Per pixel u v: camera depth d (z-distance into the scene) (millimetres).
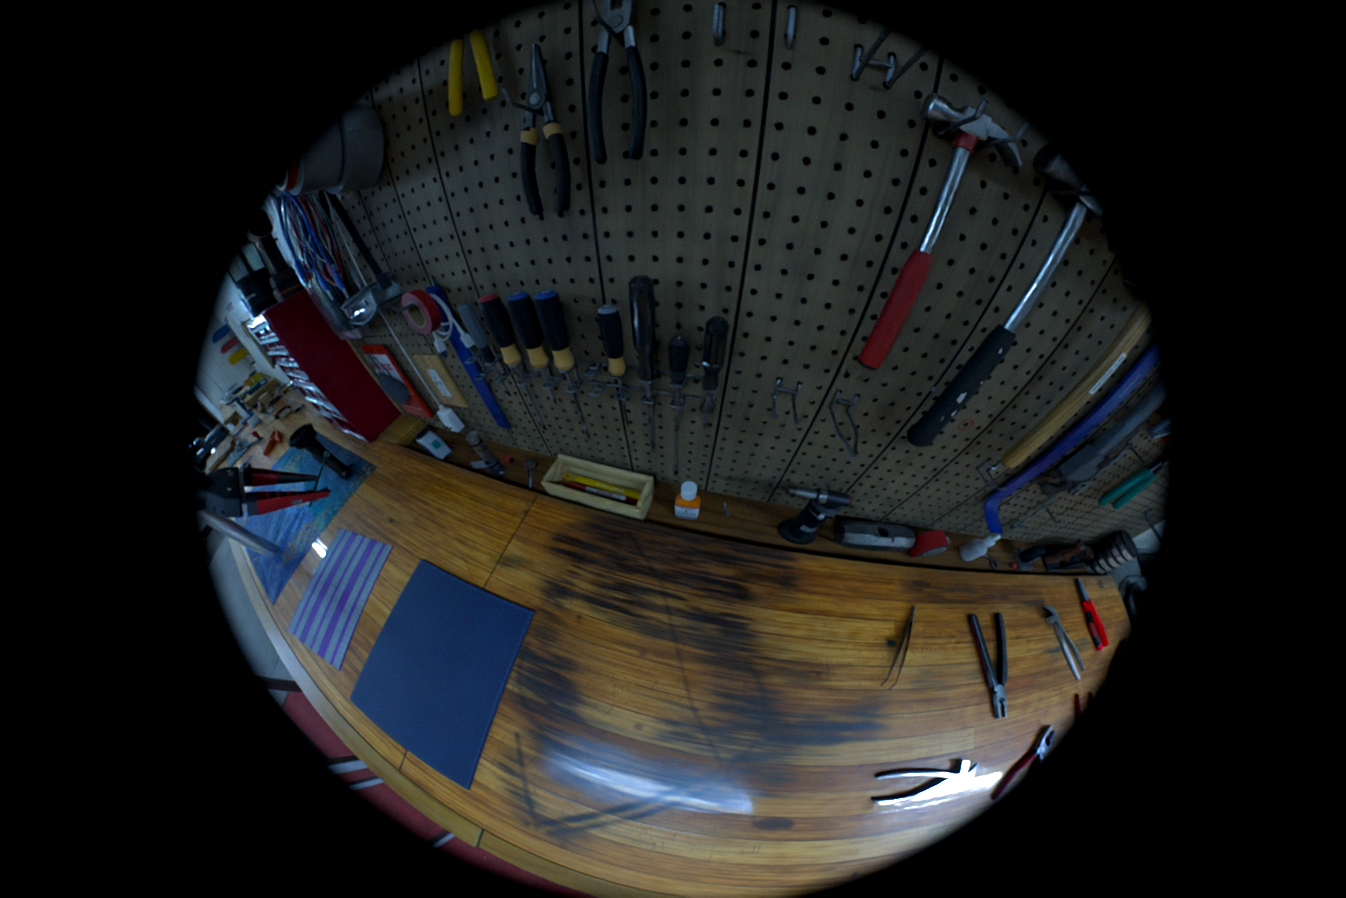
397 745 166
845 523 454
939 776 150
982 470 316
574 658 307
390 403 608
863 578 390
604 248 234
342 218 178
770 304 245
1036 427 207
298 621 229
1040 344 166
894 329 195
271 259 200
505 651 297
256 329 261
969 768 146
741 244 208
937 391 256
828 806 162
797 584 390
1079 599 271
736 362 307
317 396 475
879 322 202
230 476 113
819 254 197
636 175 175
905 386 266
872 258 184
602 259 244
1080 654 193
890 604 354
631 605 367
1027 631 268
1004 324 157
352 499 438
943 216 122
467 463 579
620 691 282
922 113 79
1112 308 96
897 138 106
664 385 360
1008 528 401
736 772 209
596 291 274
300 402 730
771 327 264
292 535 339
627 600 372
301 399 748
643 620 352
